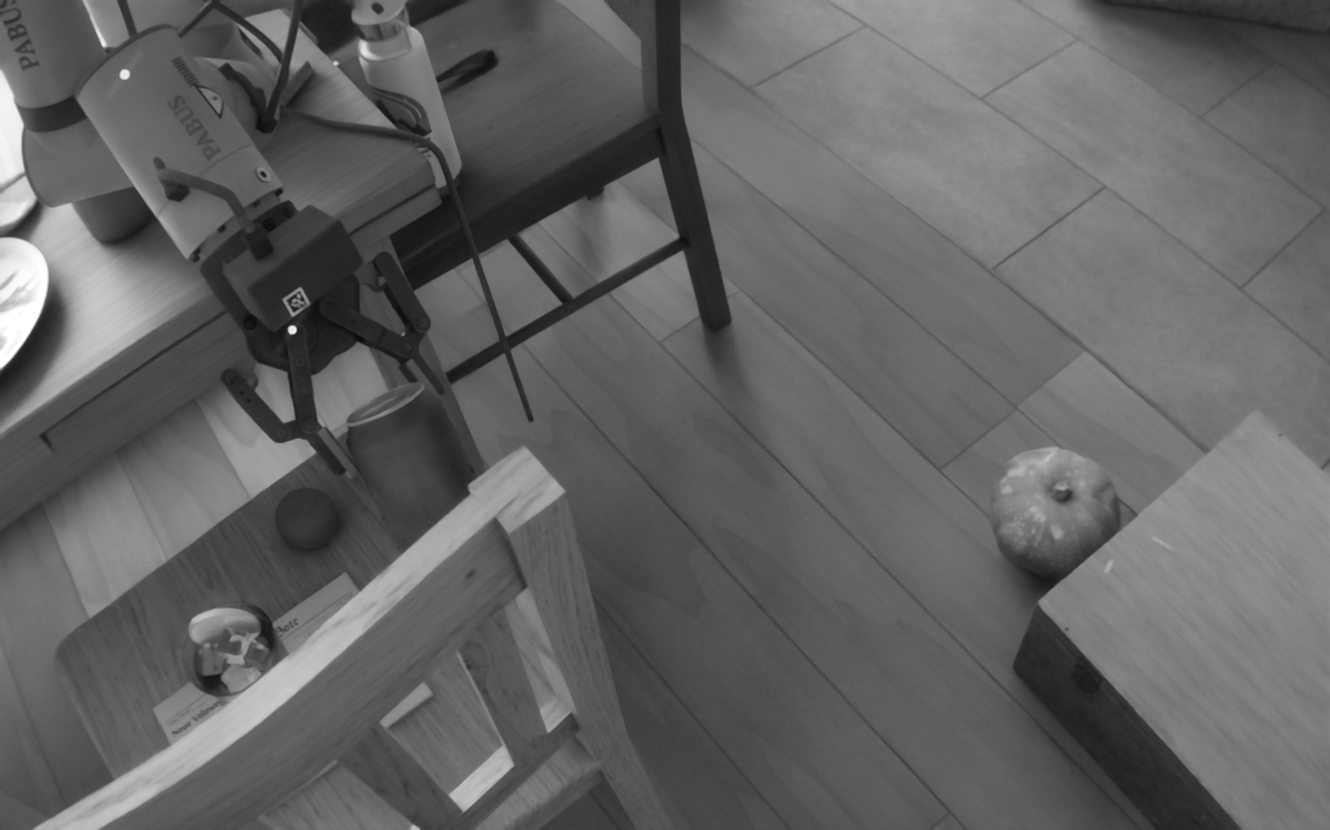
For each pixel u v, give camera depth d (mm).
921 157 1956
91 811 486
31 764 1479
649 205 1959
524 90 1467
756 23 2224
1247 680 1154
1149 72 2036
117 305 917
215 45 951
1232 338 1664
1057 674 1305
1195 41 2082
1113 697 1203
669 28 1318
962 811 1321
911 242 1846
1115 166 1899
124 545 1685
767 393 1709
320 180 970
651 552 1580
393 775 673
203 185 604
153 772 496
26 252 952
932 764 1361
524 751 813
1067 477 1454
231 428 1791
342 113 1021
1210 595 1218
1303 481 1266
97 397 899
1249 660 1166
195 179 605
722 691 1453
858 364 1720
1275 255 1749
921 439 1632
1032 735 1363
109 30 894
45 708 1531
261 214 687
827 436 1654
